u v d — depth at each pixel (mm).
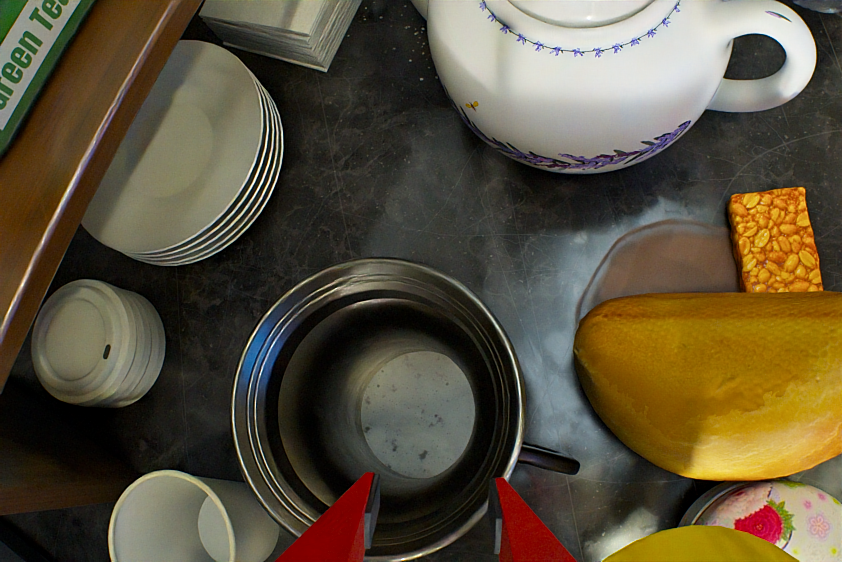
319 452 307
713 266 364
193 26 467
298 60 438
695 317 290
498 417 268
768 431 251
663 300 319
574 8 276
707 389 268
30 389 436
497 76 301
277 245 419
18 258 254
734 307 286
